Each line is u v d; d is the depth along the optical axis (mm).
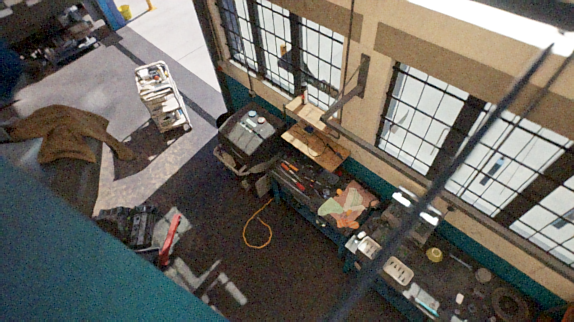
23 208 565
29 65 4085
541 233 2221
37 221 592
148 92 4469
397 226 477
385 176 3094
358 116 2813
